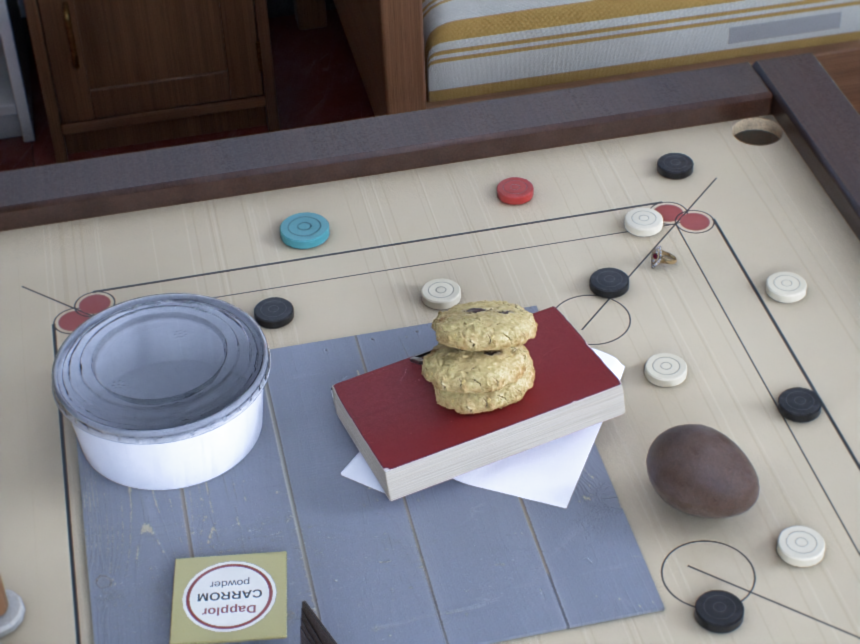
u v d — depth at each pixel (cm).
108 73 265.8
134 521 119.2
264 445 124.5
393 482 117.7
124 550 117.1
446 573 114.5
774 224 143.2
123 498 120.9
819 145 147.9
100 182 147.5
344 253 142.3
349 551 116.3
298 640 110.5
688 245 141.4
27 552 117.7
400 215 146.0
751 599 112.3
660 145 152.7
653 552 115.7
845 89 225.2
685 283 137.6
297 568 115.3
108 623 112.2
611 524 117.3
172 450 118.5
